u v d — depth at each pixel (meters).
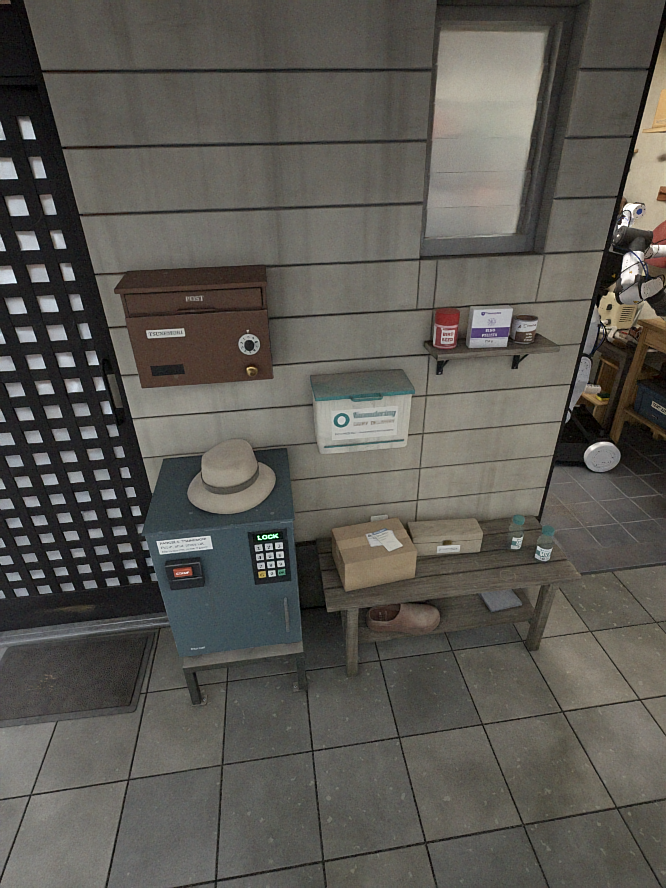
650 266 3.336
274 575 1.476
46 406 1.599
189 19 1.106
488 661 1.890
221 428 1.635
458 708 1.729
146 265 1.351
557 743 1.617
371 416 1.489
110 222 1.287
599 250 1.522
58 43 1.095
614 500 2.762
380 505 1.897
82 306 1.460
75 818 1.460
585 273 1.538
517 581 1.691
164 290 1.235
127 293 1.227
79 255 1.380
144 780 1.546
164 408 1.571
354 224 1.372
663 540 2.460
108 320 1.410
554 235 1.465
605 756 1.579
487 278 1.503
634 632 1.990
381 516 1.915
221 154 1.245
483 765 1.563
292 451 1.719
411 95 1.237
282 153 1.262
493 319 1.457
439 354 1.458
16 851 1.392
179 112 1.189
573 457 3.046
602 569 2.297
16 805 1.493
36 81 1.142
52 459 1.688
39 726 1.705
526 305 1.564
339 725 1.686
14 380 1.535
